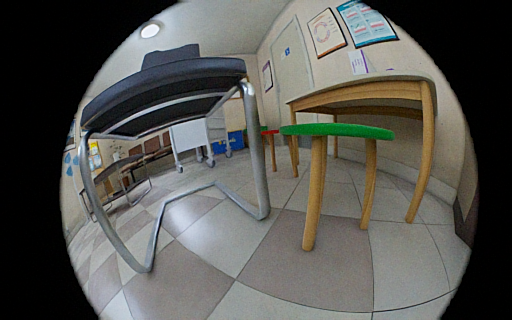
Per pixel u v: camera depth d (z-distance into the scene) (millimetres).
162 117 318
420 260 144
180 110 338
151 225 448
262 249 322
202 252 320
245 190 673
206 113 471
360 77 255
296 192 586
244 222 434
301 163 1028
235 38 1176
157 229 402
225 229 409
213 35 914
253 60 1990
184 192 725
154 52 200
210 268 271
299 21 554
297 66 1124
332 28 381
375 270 195
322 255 276
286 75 1411
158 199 741
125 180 1678
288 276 243
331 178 687
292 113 821
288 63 1234
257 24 847
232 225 425
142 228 426
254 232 385
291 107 801
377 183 563
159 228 427
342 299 168
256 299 200
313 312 161
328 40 530
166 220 482
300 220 409
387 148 636
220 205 559
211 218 474
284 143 2218
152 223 464
